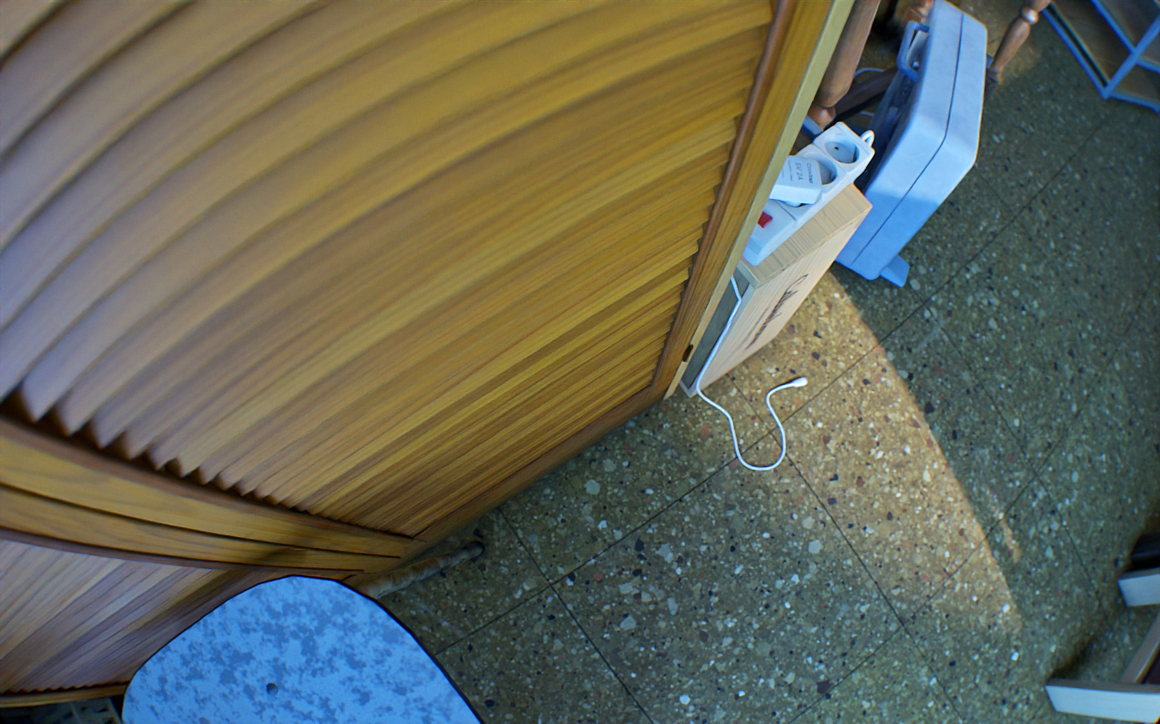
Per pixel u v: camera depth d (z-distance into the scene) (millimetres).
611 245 364
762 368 953
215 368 221
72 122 98
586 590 844
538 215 276
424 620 826
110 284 143
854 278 1008
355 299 252
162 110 120
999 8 1352
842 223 584
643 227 368
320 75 149
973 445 906
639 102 243
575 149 254
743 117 304
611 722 777
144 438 215
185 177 142
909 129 656
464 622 827
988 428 916
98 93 99
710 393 940
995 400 933
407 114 179
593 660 809
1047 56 1289
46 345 137
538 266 319
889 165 727
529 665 806
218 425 257
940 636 800
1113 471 877
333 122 158
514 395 481
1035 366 954
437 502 630
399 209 218
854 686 782
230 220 166
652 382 758
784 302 739
